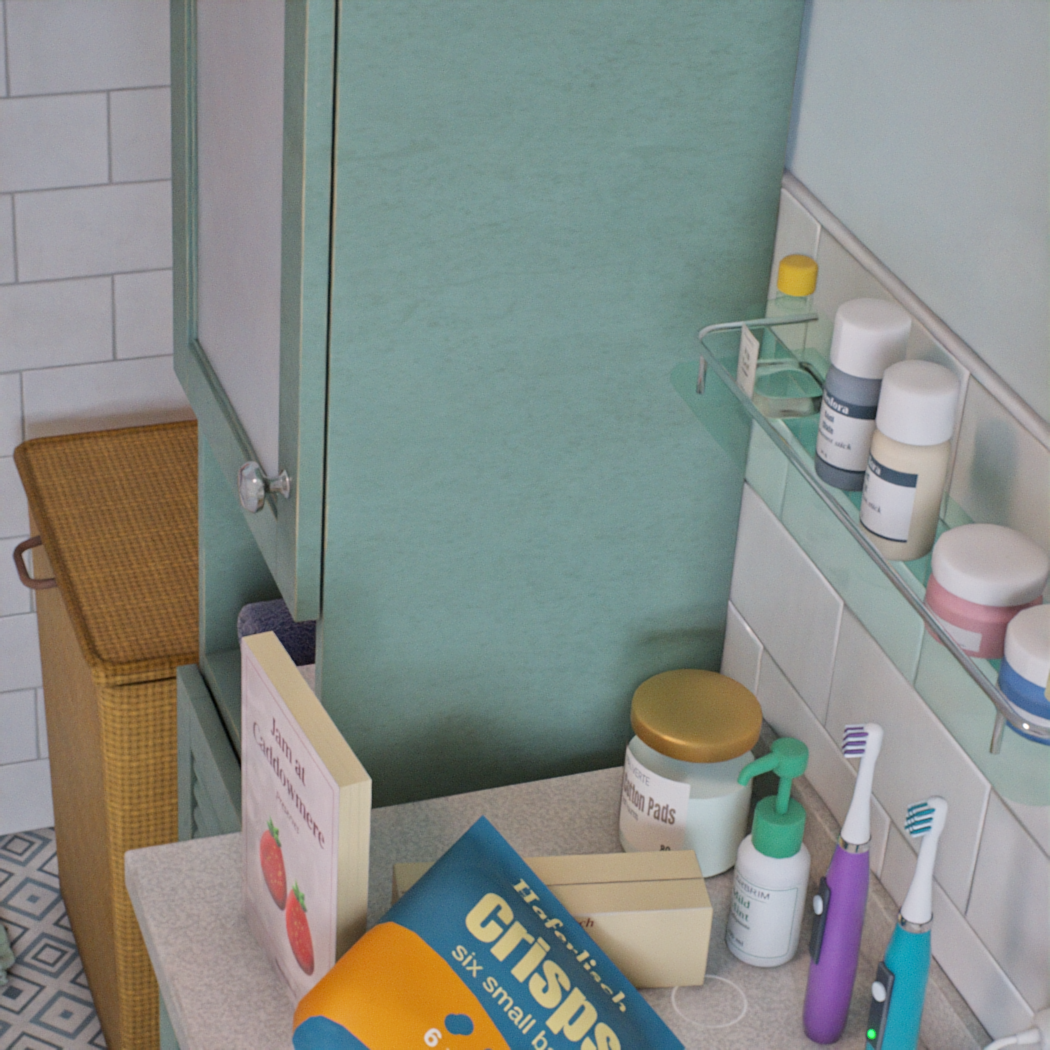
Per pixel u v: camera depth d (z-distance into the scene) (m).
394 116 1.543
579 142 1.598
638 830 1.717
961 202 1.466
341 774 1.438
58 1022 2.748
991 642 1.326
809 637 1.721
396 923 1.451
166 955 1.625
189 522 2.530
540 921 1.522
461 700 1.801
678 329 1.700
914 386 1.362
